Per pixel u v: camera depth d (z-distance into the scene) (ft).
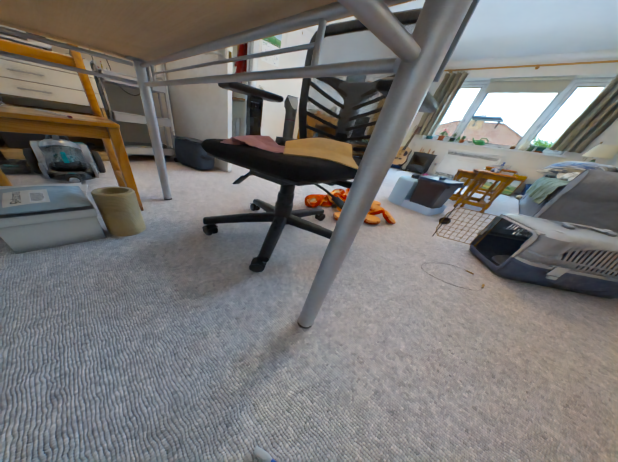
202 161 5.554
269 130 9.037
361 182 0.870
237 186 4.952
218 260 2.248
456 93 12.022
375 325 1.754
